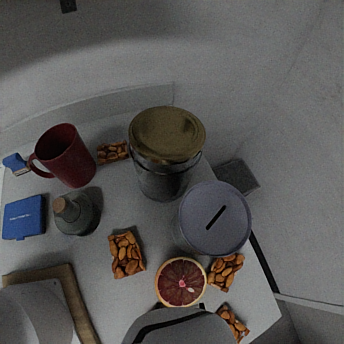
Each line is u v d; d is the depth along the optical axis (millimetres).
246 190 754
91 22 168
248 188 762
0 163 239
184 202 147
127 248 191
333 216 398
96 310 142
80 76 252
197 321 58
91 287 161
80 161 207
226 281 175
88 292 155
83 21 160
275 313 150
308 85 389
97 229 211
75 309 128
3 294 69
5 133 221
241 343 124
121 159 281
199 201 149
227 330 53
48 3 103
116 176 265
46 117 262
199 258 205
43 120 263
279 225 730
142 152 129
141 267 177
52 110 258
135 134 137
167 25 226
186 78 369
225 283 174
